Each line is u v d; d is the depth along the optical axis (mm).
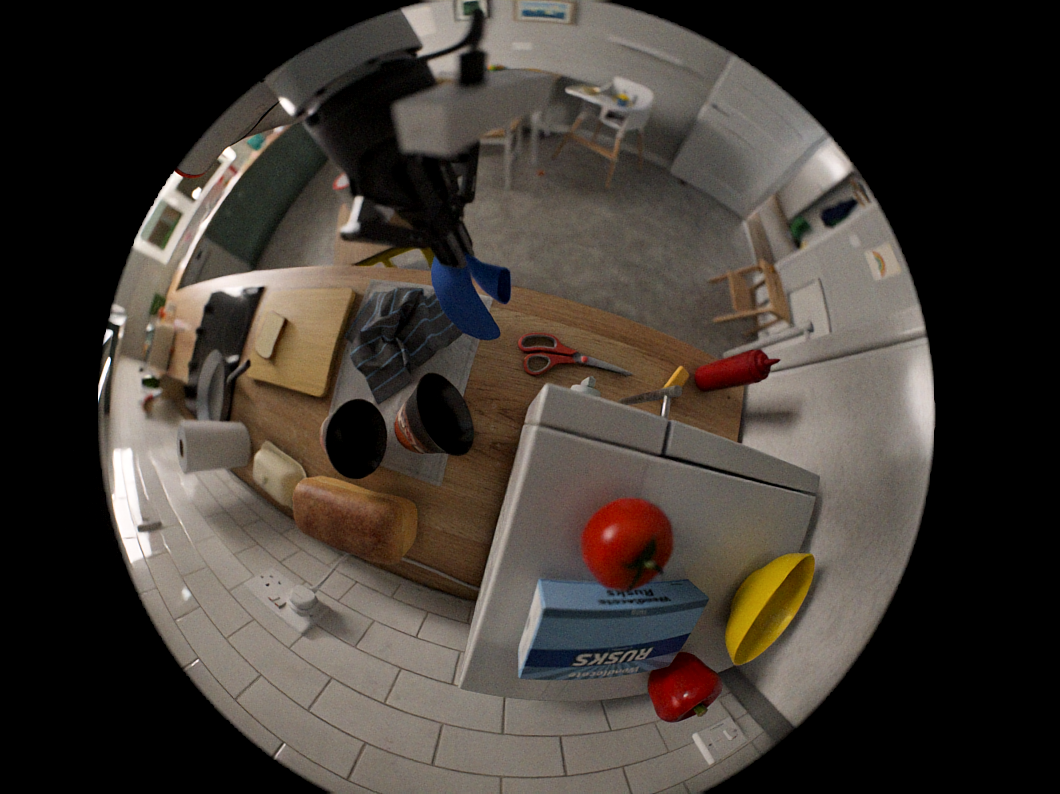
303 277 460
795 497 185
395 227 118
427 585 437
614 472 186
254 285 461
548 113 1171
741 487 186
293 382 435
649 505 150
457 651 294
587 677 140
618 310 1383
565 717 181
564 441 187
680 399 452
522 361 453
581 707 201
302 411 448
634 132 1188
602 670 140
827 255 527
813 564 118
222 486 360
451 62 610
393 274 459
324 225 1410
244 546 264
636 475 186
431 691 197
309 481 352
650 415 190
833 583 99
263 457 392
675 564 183
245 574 209
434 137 51
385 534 326
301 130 751
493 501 444
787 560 133
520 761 99
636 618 143
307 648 170
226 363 426
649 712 168
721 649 177
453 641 315
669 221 1415
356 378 449
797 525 184
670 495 186
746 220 1438
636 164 1442
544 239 1398
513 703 205
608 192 1420
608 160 1439
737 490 186
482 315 297
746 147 640
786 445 315
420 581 437
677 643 141
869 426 112
